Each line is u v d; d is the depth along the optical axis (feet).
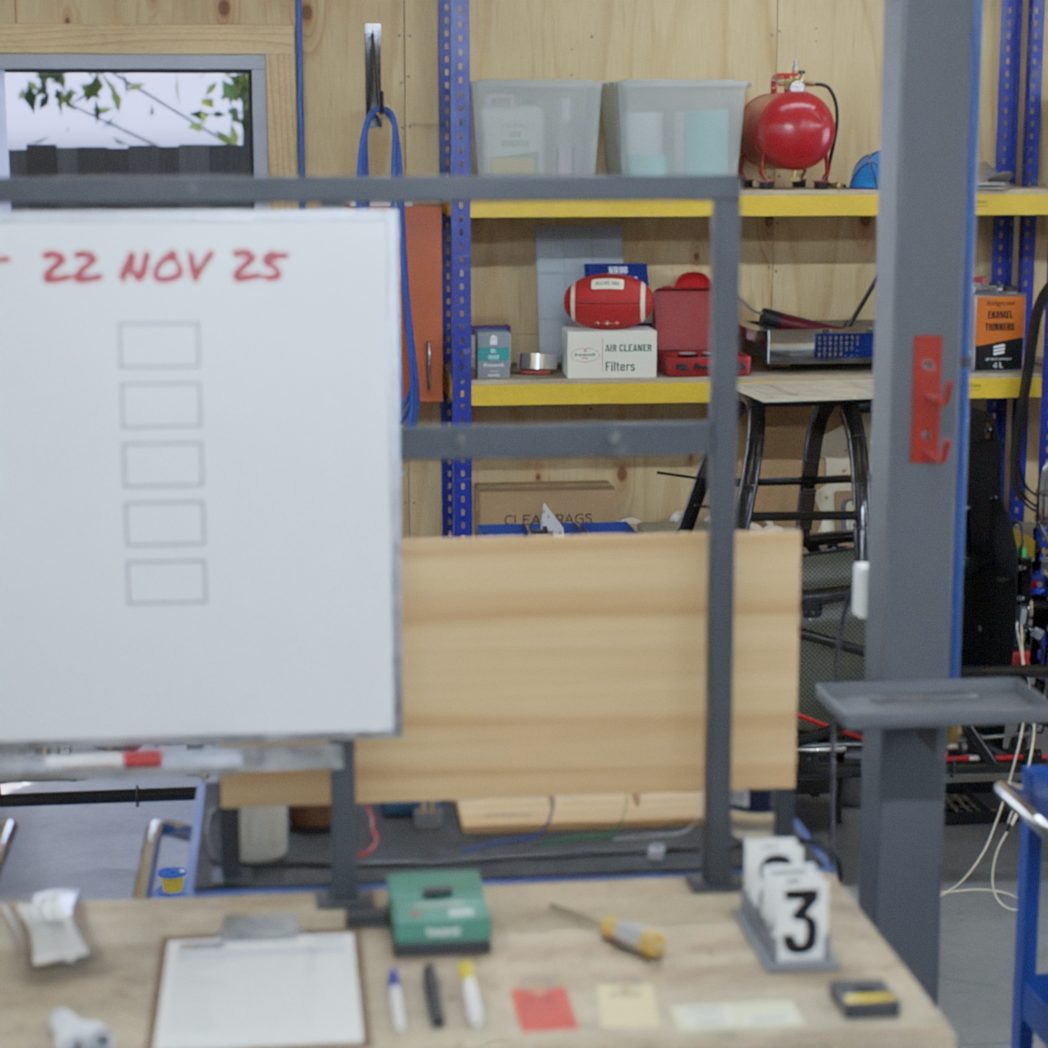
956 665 10.146
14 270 7.771
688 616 8.807
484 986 7.543
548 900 8.400
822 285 22.749
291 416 7.980
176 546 8.017
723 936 8.016
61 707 8.075
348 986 7.503
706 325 21.732
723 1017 7.266
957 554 10.049
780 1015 7.277
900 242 9.618
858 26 22.307
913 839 10.135
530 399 20.794
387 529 8.097
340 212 7.862
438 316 21.224
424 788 8.808
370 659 8.179
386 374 7.993
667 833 9.420
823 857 9.139
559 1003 7.386
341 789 8.292
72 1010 7.338
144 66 21.552
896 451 9.788
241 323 7.898
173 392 7.914
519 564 8.686
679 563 8.763
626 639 8.794
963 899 16.767
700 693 8.871
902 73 9.489
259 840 9.025
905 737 10.039
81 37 21.377
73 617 8.020
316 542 8.075
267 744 8.699
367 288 7.928
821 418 17.269
